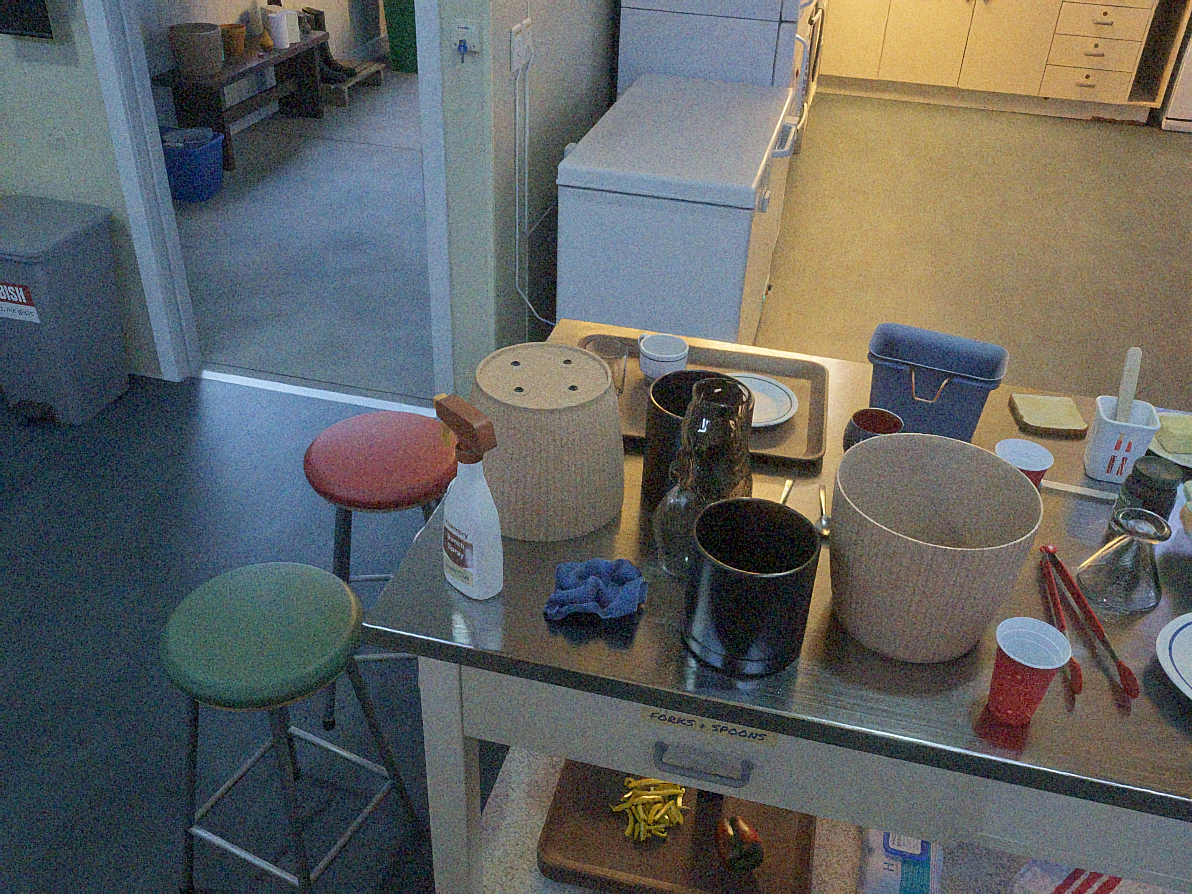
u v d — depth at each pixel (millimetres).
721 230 2958
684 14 3764
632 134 3226
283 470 3150
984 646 1331
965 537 1398
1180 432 1697
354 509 2048
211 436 3287
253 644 1656
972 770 1199
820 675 1278
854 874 1807
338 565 2154
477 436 1236
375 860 2066
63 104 3116
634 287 3115
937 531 1421
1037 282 4536
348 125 5991
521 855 1812
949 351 1742
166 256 3359
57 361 3167
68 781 2191
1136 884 1808
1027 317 4241
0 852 2047
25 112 3162
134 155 3138
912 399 1707
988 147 6131
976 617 1248
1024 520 1298
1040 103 6718
